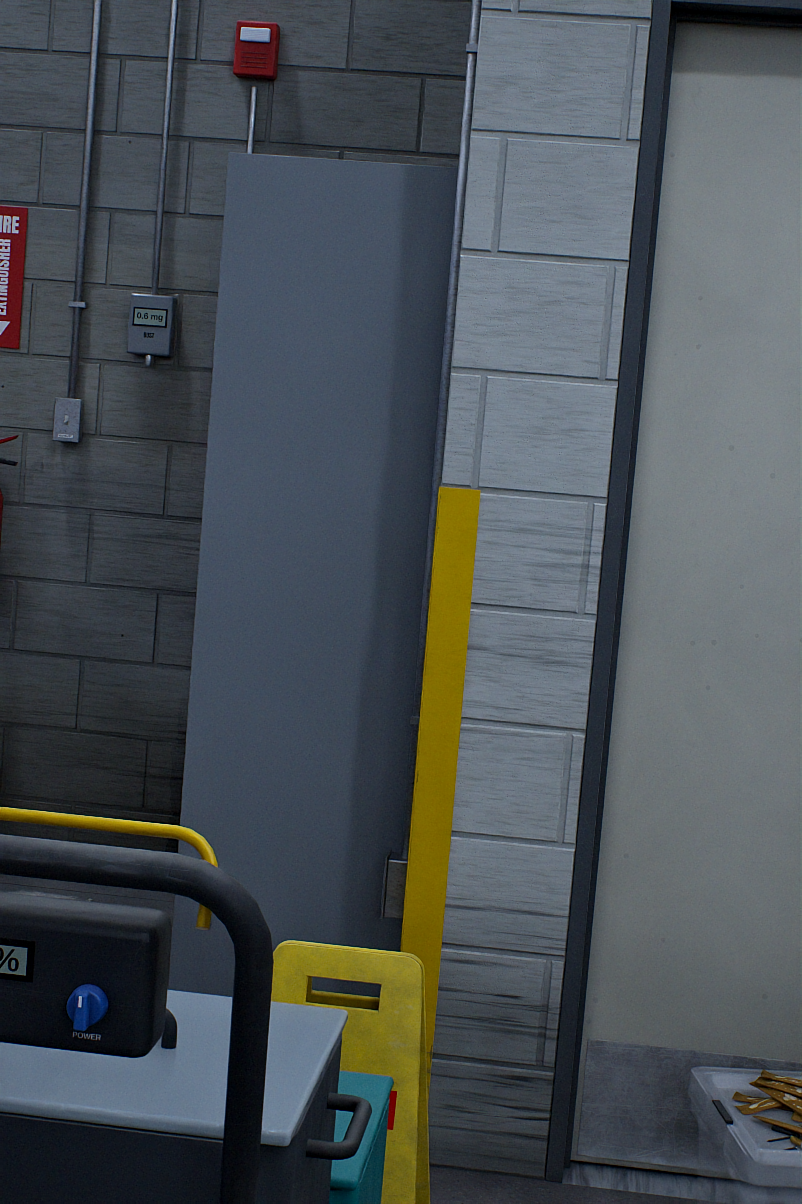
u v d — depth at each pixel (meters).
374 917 3.683
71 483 5.266
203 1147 1.551
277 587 3.650
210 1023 1.799
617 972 3.493
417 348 3.583
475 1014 3.433
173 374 5.208
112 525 5.262
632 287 3.294
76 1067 1.651
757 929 3.458
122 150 5.173
